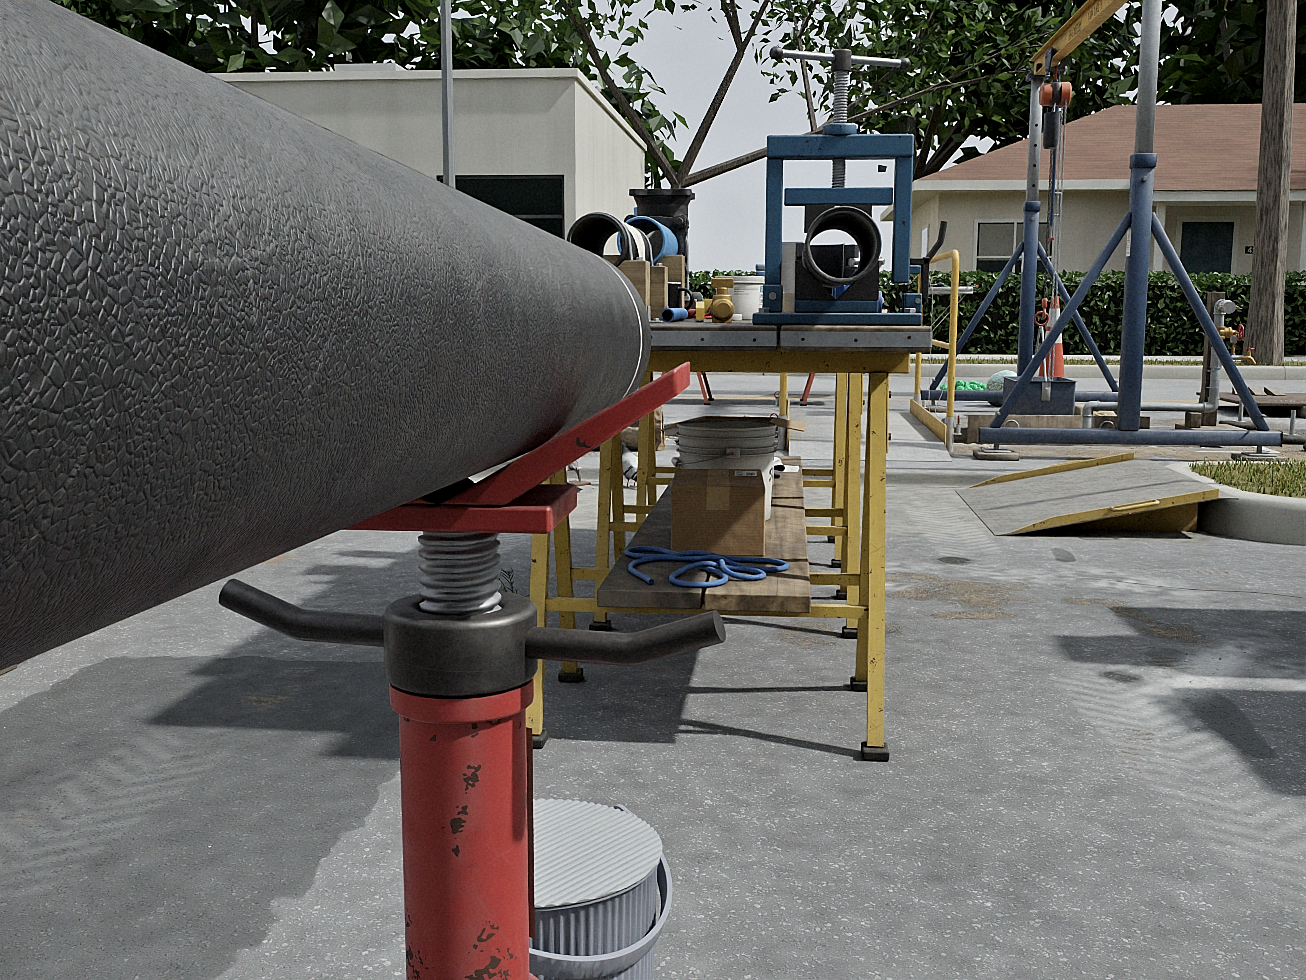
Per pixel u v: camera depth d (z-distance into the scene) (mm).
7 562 167
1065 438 7114
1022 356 10204
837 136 2311
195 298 201
